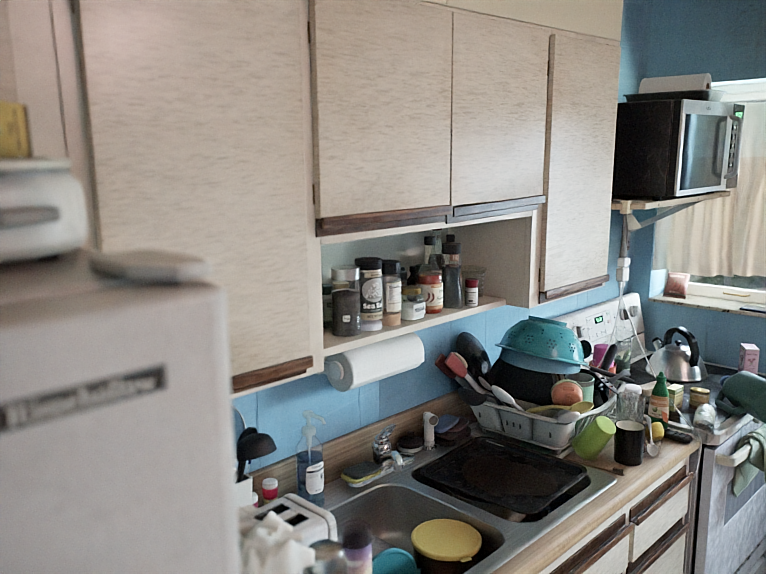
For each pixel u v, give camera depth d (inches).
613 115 83.78
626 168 91.86
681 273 118.69
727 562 94.67
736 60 104.80
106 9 39.87
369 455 78.89
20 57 37.78
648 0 112.33
